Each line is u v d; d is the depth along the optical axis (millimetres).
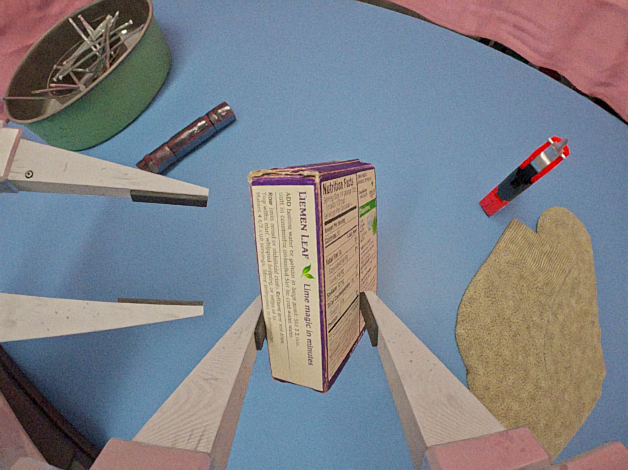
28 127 282
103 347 268
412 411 62
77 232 309
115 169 106
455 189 304
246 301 279
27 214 321
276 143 329
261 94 352
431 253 285
